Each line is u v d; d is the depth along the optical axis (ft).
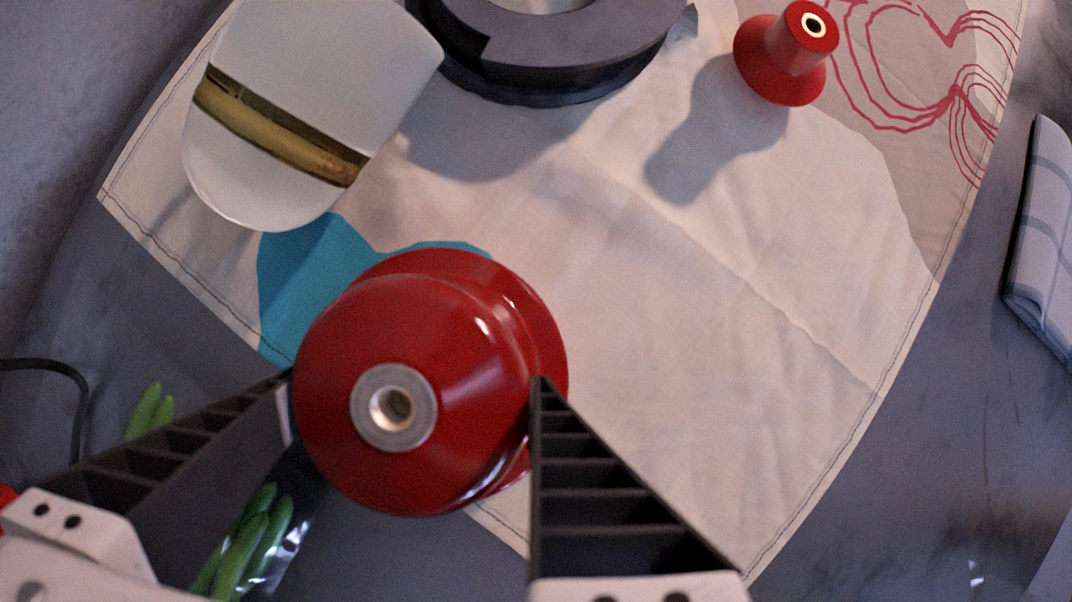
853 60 0.807
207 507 0.347
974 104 0.808
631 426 0.775
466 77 0.769
